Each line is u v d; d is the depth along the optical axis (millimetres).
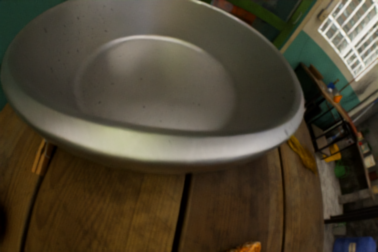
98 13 153
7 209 55
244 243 109
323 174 1395
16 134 94
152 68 200
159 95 175
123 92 163
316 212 148
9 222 50
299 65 1041
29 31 57
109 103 150
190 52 256
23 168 84
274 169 169
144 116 154
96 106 143
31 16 93
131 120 147
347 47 627
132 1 180
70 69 136
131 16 202
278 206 141
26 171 84
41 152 94
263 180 155
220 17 211
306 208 148
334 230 898
